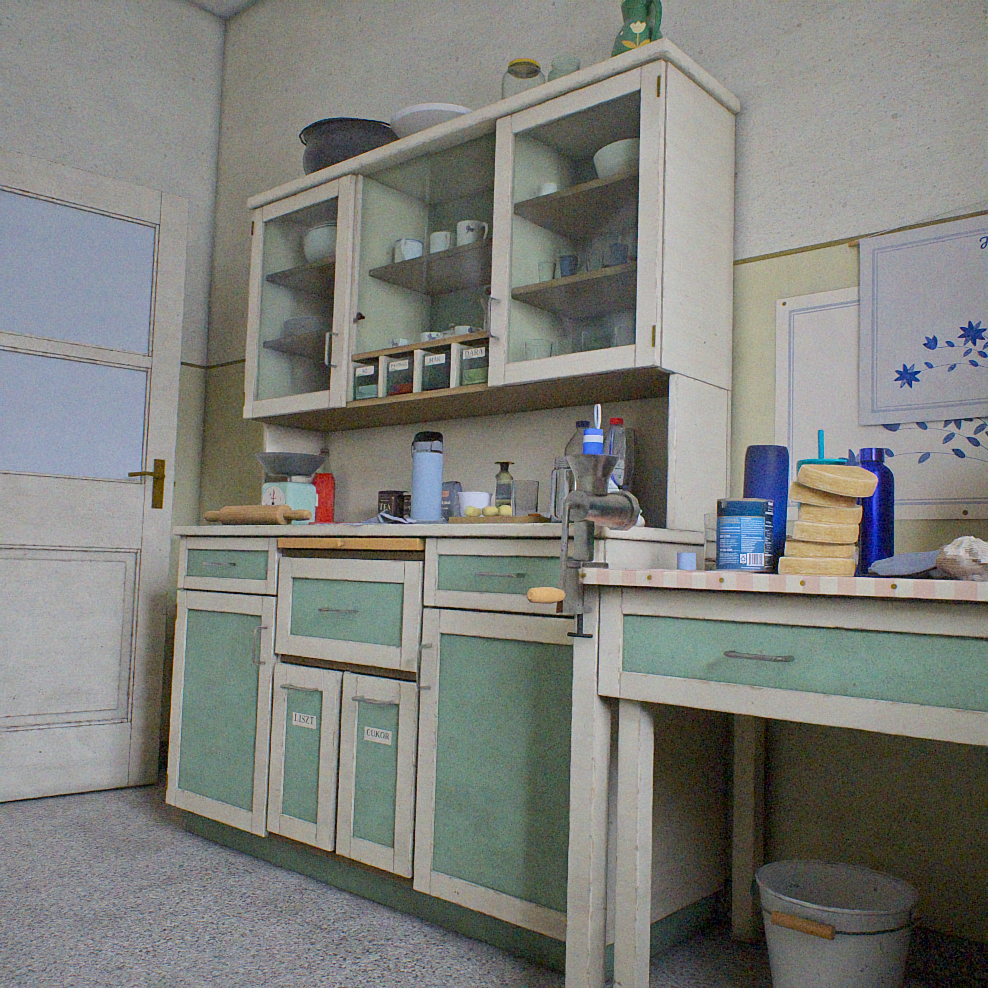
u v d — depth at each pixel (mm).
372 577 2200
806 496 1394
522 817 1875
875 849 1938
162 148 3567
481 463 2680
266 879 2332
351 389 2632
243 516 2601
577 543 1617
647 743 1578
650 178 2010
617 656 1576
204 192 3699
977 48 1925
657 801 1927
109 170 3408
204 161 3702
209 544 2644
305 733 2325
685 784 2013
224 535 2617
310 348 2954
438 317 2853
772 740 2097
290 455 2696
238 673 2523
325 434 3139
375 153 2577
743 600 1438
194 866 2413
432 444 2484
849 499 1403
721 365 2179
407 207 2812
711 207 2160
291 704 2369
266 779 2404
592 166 2518
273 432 2981
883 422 1980
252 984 1755
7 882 2254
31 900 2143
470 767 1972
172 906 2133
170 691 3540
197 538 2685
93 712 3138
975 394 1868
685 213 2070
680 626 1512
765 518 1475
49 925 2003
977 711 1222
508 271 2258
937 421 1918
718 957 1944
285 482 2730
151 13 3546
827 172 2111
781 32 2209
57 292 3119
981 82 1915
